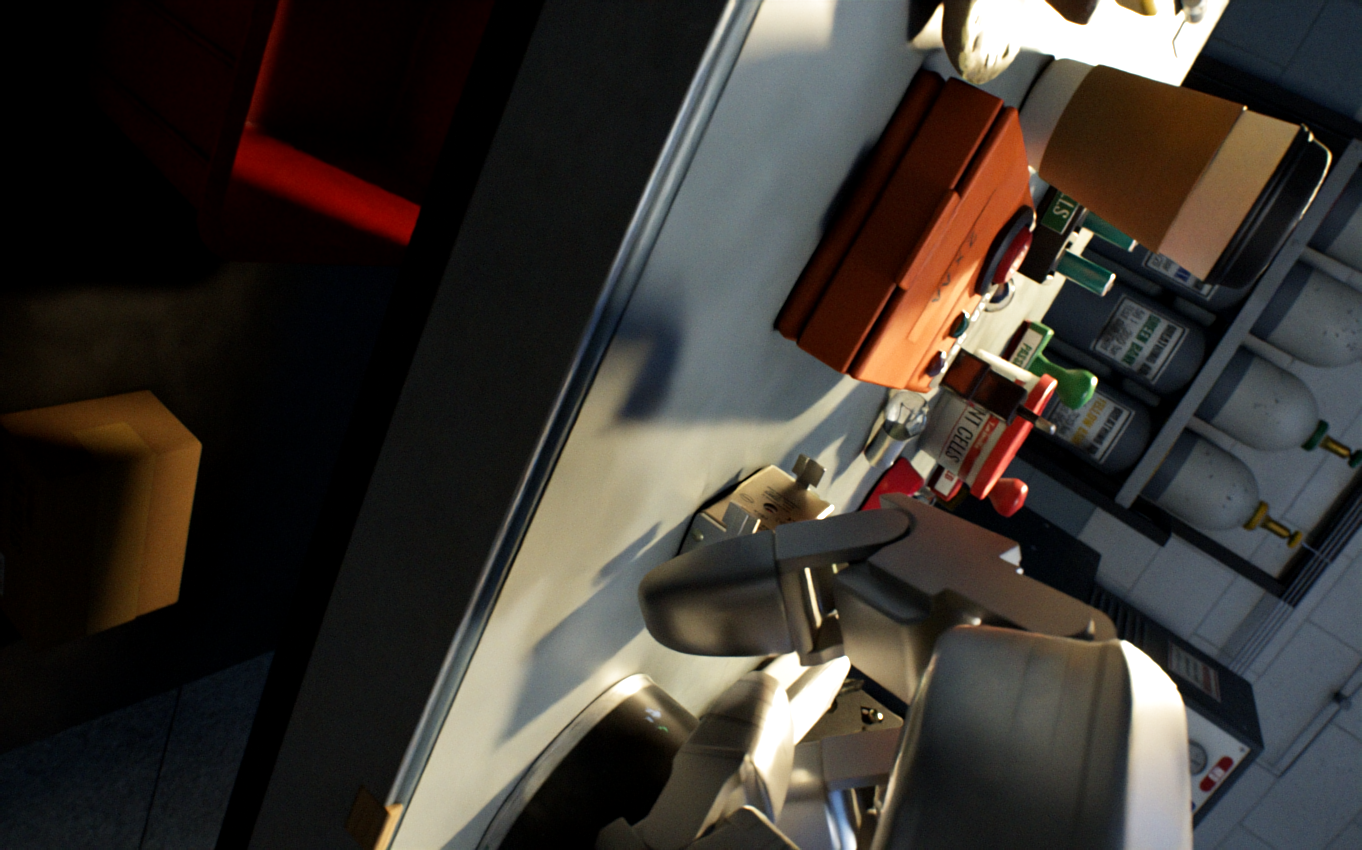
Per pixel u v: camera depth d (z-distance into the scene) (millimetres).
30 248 686
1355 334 2172
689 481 270
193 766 1599
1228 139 309
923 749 120
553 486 199
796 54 181
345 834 234
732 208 196
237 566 1087
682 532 292
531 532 202
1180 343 2369
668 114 164
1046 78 342
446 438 200
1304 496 2493
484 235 188
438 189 255
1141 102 324
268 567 1136
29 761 1261
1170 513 2673
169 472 796
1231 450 2576
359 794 228
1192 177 312
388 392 274
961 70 216
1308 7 2361
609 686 322
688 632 183
